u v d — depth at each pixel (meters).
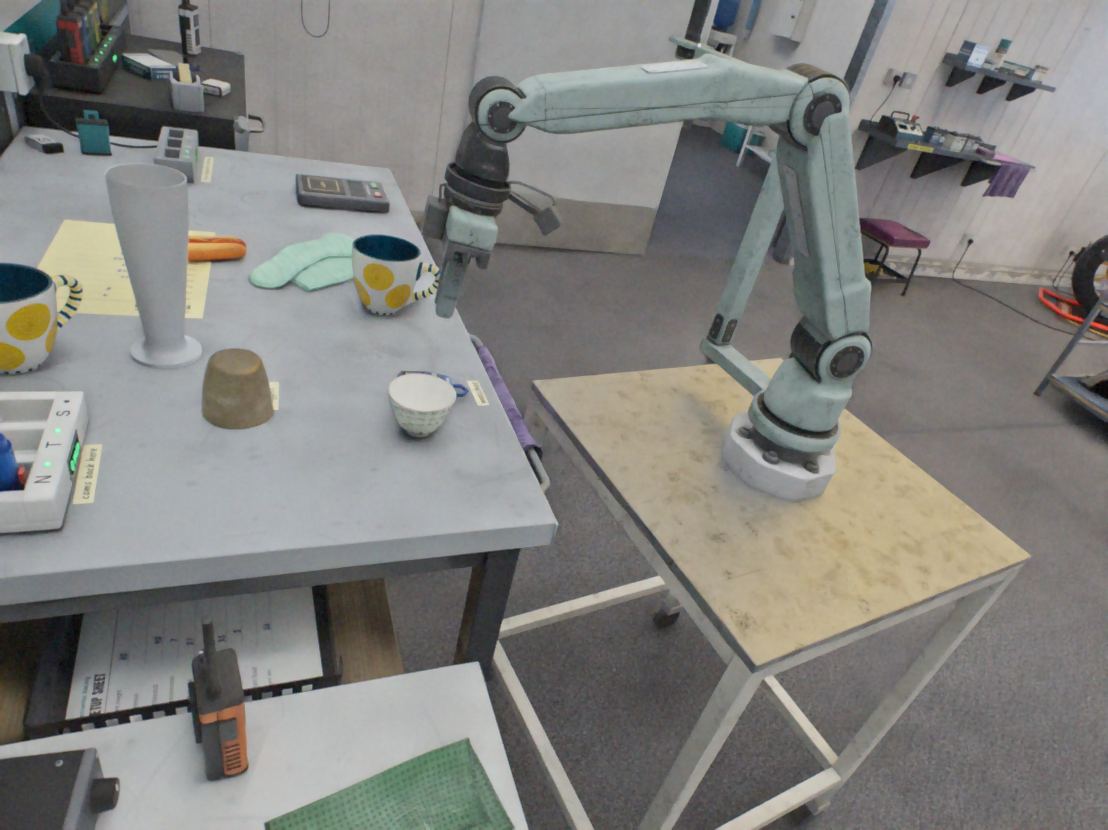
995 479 2.965
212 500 0.702
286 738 0.688
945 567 1.000
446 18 3.159
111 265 1.021
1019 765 1.785
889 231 4.430
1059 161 5.069
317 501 0.733
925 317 4.475
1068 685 2.059
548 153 3.621
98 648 0.945
